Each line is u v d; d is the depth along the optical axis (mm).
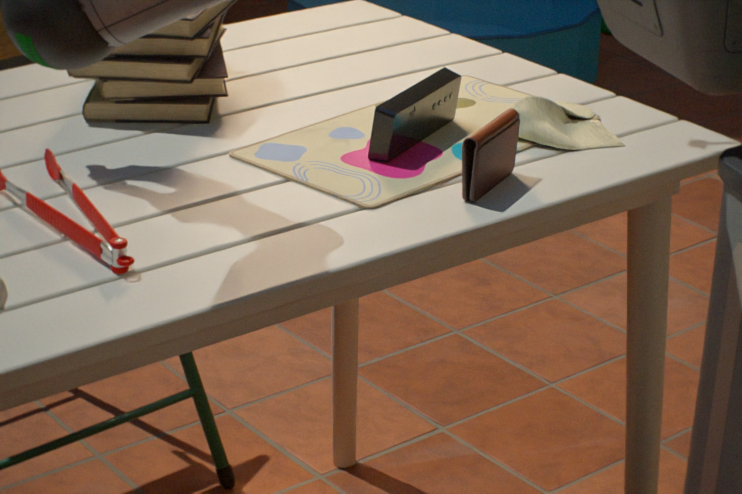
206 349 2849
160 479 2457
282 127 1782
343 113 1829
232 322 1459
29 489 2414
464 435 2604
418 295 3072
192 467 2493
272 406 2672
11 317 1345
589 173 1682
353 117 1808
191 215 1553
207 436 2423
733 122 4030
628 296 1863
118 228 1520
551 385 2767
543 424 2642
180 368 2782
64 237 1499
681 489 2466
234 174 1652
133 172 1650
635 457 1934
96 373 1380
